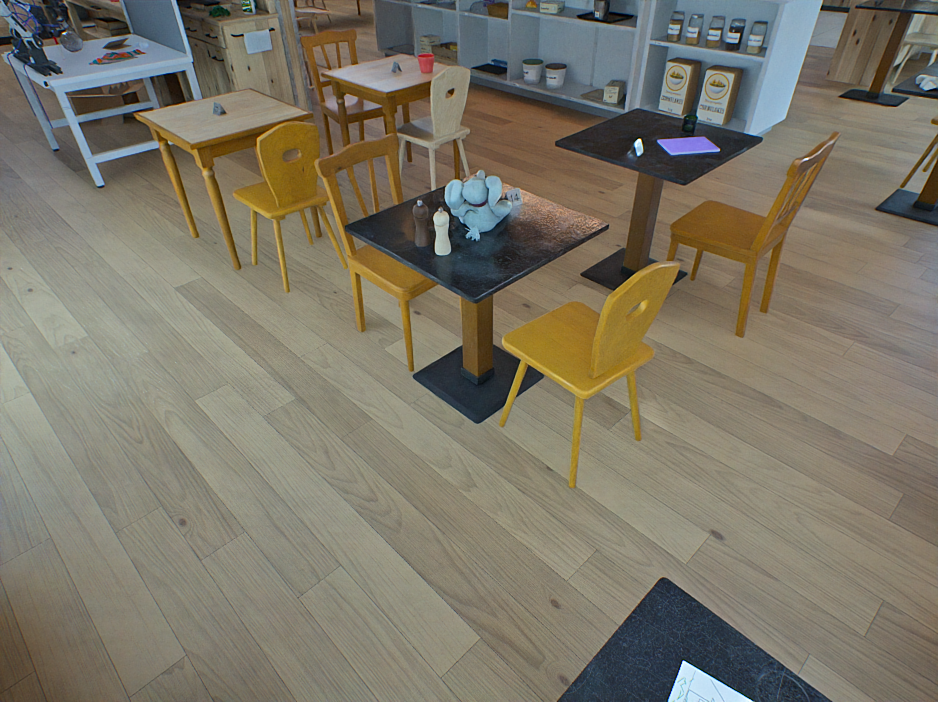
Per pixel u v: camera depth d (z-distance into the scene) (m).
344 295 3.221
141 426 2.476
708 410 2.485
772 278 2.909
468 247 2.073
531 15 5.467
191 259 3.554
